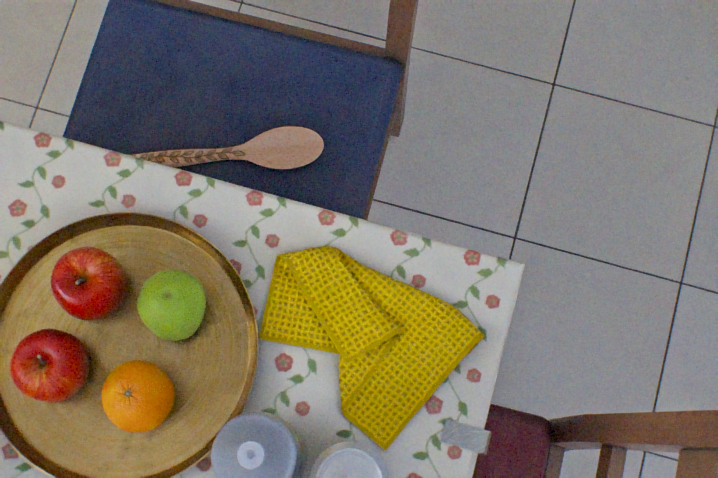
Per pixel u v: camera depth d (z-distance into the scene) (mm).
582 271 1804
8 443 995
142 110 1397
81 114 1396
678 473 934
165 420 998
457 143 1857
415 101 1875
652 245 1814
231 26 1425
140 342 1015
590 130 1862
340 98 1401
